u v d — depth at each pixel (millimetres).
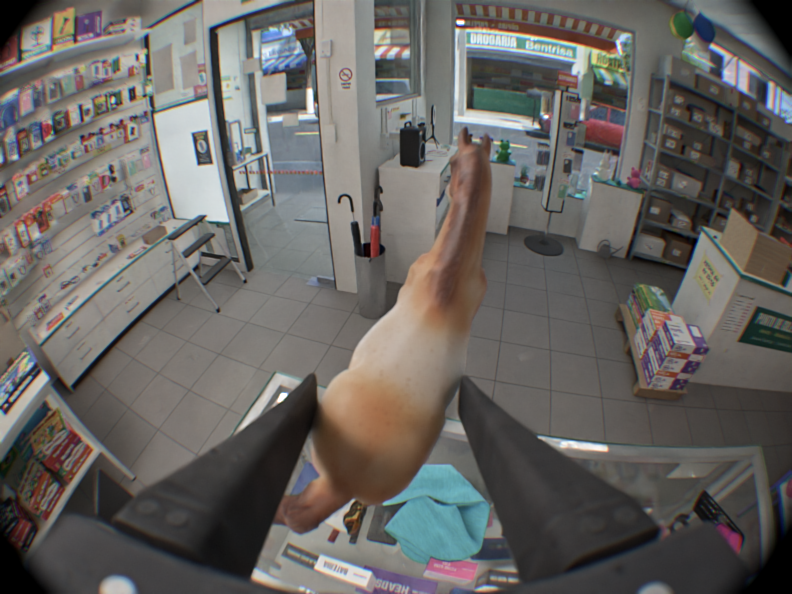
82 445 992
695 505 341
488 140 165
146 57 1868
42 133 1169
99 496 869
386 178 2242
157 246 2370
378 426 120
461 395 142
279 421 97
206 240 2402
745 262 1182
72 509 960
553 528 51
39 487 671
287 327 2297
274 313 2418
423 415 124
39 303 1525
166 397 1746
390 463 119
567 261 2972
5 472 678
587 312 2369
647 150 2651
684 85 1819
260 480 72
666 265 2955
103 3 1163
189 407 1708
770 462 959
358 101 1789
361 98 1815
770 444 1063
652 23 1823
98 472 953
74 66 1251
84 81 1369
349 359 2064
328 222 2331
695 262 1768
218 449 75
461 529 403
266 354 2087
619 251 3032
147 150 2272
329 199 2210
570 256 3049
